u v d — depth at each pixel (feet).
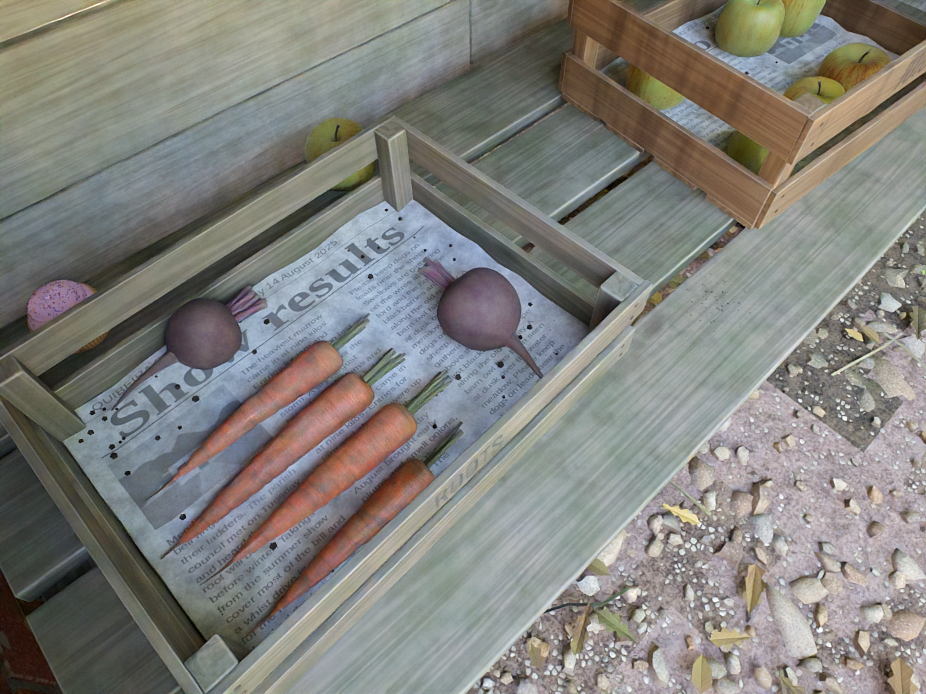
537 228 1.761
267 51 2.282
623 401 1.786
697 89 2.016
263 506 1.589
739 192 2.101
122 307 1.641
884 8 2.612
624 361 1.859
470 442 1.685
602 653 2.059
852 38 2.741
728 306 1.972
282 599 1.437
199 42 2.091
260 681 1.196
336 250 2.045
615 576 2.190
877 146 2.397
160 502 1.591
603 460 1.688
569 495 1.634
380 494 1.529
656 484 1.651
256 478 1.566
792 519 2.288
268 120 2.470
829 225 2.167
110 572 1.205
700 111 2.466
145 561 1.494
